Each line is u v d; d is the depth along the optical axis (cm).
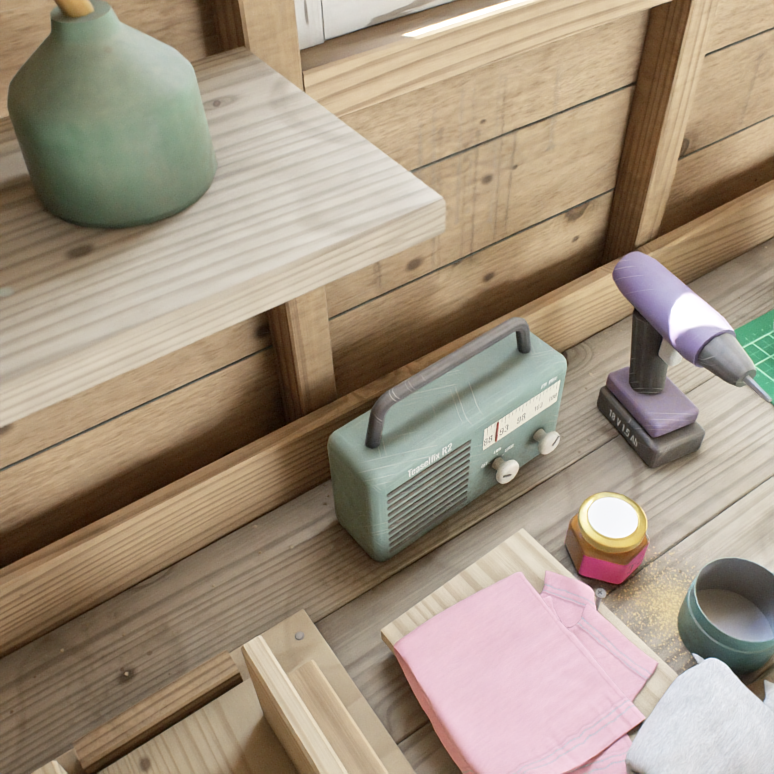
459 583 66.9
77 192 35.3
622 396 80.0
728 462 79.6
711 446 81.0
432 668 60.8
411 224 37.6
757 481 78.0
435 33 57.4
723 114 92.9
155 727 59.7
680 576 71.2
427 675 60.3
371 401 75.7
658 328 71.8
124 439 69.7
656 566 71.8
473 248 81.4
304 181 39.1
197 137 36.7
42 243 36.1
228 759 58.7
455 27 58.1
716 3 73.2
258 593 70.7
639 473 78.9
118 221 36.3
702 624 63.4
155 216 36.7
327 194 38.4
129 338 32.2
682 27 73.4
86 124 33.2
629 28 75.3
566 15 63.6
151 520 67.9
